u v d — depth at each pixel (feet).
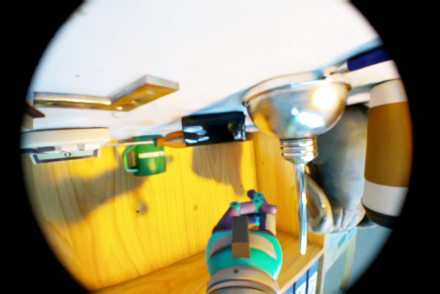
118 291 1.290
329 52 0.213
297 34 0.171
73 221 1.254
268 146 2.239
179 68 0.236
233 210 0.667
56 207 1.189
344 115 0.666
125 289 1.325
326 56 0.225
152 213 1.633
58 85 0.225
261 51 0.207
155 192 1.661
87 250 1.290
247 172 2.368
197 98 0.403
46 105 0.262
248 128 1.260
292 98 0.303
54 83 0.215
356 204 0.743
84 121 0.519
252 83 0.330
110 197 1.434
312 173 0.904
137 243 1.535
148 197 1.620
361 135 0.611
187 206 1.845
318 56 0.225
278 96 0.314
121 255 1.445
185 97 0.385
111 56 0.180
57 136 0.556
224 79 0.296
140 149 1.277
